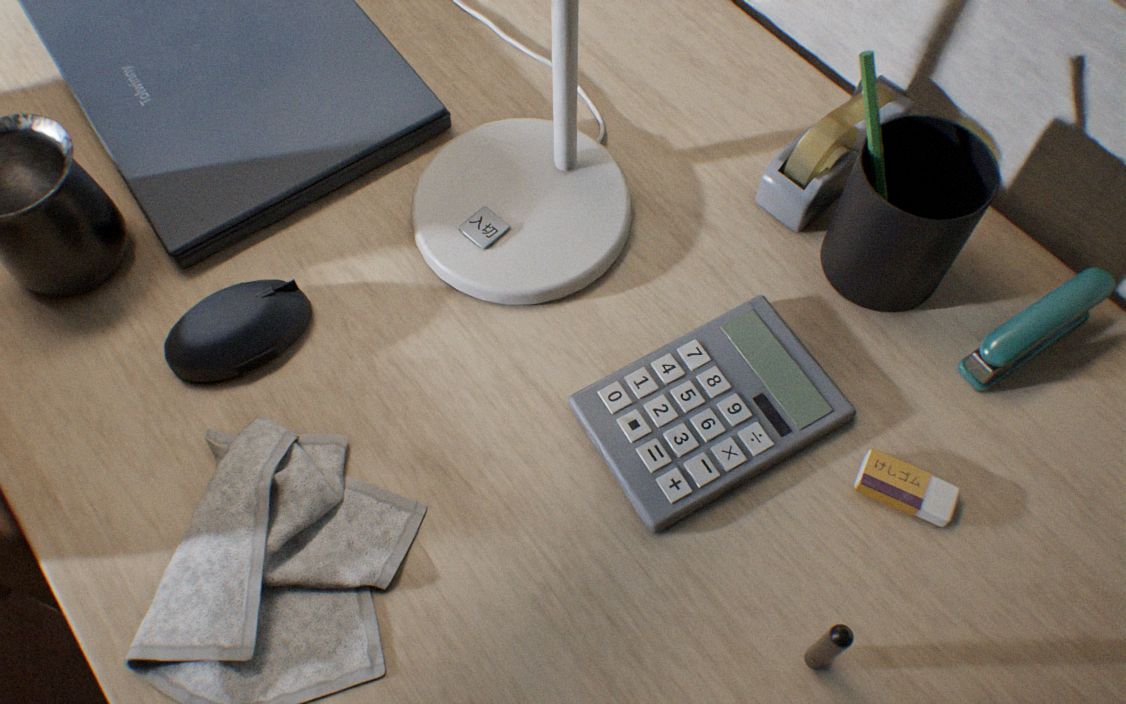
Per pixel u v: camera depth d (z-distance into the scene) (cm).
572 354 60.7
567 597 53.1
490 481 56.6
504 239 63.2
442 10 76.4
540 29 75.0
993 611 52.1
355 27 72.1
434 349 61.1
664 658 51.4
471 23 75.5
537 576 53.7
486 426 58.4
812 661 49.8
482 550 54.6
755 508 55.4
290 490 53.9
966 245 64.0
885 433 57.5
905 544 54.1
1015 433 57.2
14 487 57.2
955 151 57.5
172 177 65.4
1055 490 55.4
